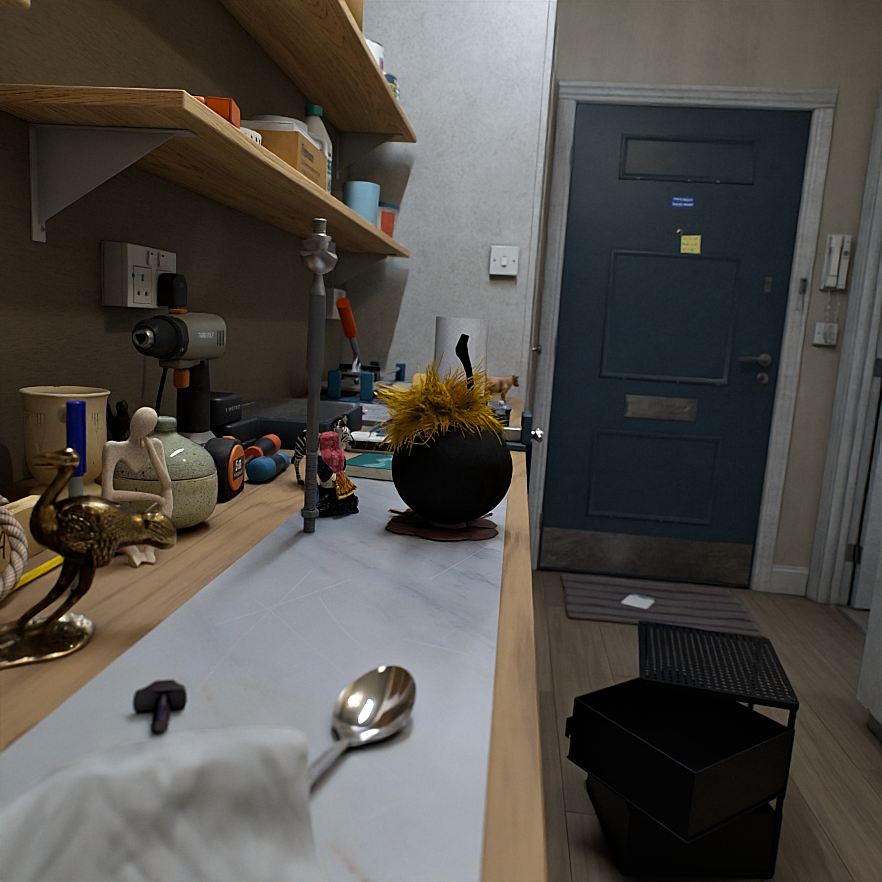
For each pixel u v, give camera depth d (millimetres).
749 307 3125
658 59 3018
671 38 3002
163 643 478
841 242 3001
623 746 1429
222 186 1209
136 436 618
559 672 2378
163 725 375
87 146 862
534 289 2431
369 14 2284
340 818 321
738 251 3096
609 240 3142
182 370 948
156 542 498
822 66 2962
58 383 948
